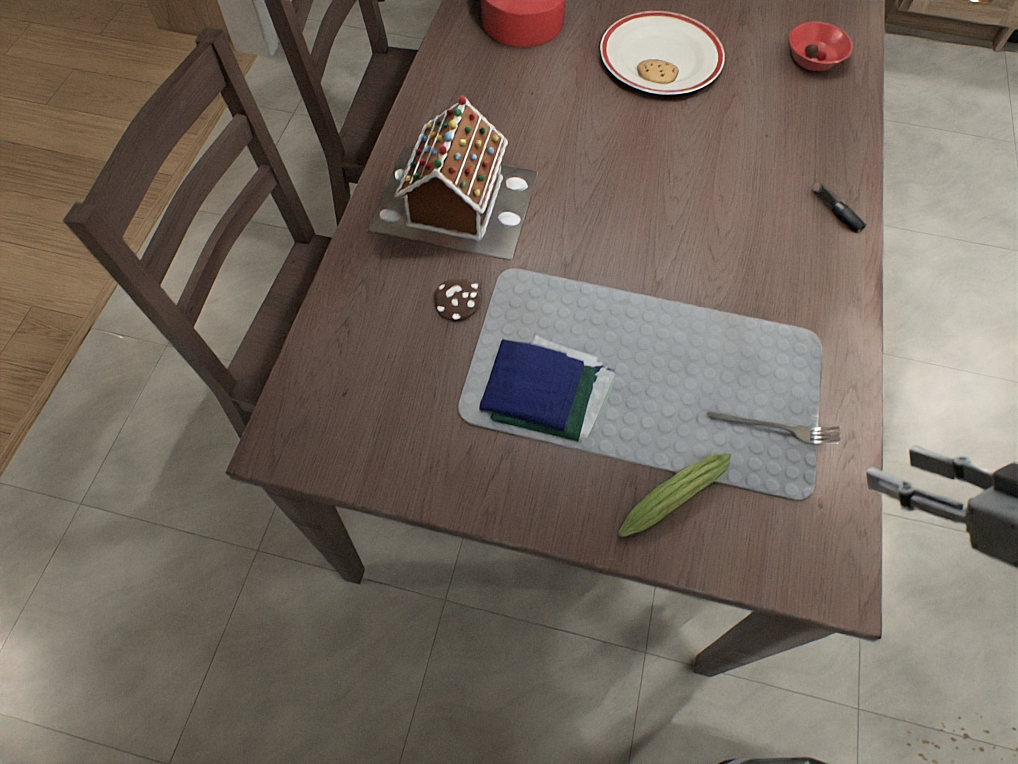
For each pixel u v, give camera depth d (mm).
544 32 1471
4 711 1583
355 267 1225
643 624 1675
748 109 1408
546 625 1673
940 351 2023
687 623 1677
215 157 1276
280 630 1665
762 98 1422
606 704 1596
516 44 1484
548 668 1630
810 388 1119
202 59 1187
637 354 1146
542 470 1056
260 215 2240
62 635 1658
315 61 1564
